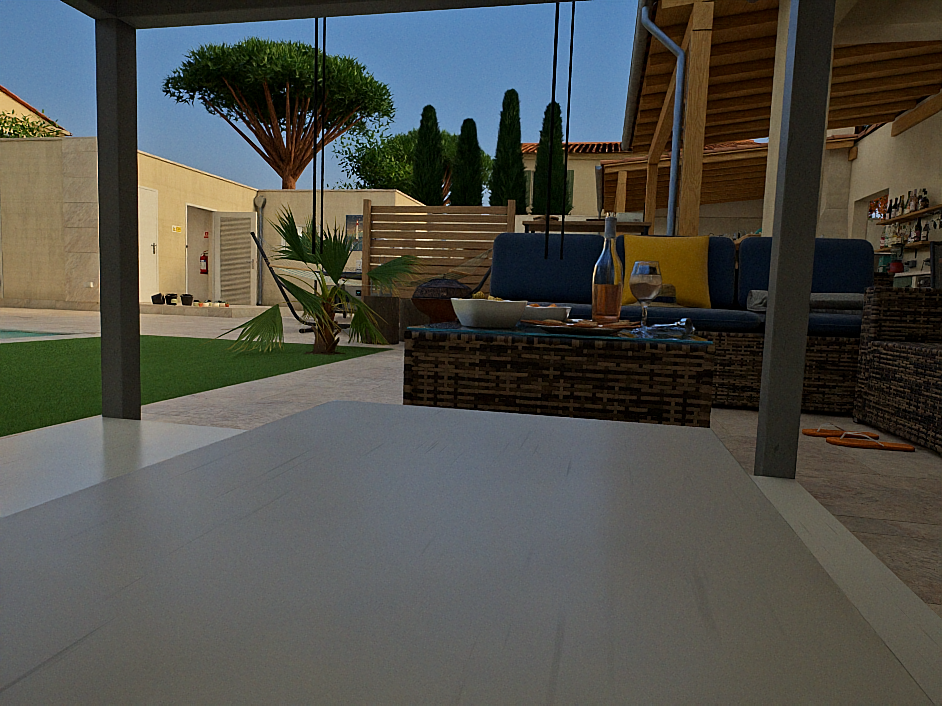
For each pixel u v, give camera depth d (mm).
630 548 214
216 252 12798
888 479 1647
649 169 8943
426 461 317
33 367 3183
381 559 198
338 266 4416
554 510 250
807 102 742
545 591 180
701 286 3058
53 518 222
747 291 3166
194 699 127
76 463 730
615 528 233
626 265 3203
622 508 256
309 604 168
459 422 419
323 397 2604
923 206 7211
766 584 190
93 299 9936
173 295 10055
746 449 1935
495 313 1477
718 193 13566
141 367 3347
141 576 180
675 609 173
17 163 10069
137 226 994
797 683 140
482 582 185
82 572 182
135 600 167
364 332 4964
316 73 966
